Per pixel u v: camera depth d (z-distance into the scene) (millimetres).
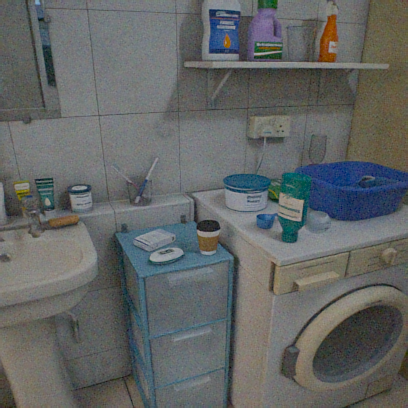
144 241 1146
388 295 1106
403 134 1346
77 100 1132
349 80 1470
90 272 931
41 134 1134
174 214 1327
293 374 1116
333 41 1202
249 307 1125
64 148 1176
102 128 1195
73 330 1333
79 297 962
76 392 1480
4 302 835
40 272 1097
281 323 1038
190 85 1243
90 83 1125
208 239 1079
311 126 1493
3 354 1042
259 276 1033
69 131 1161
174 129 1286
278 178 1421
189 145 1332
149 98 1211
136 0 1076
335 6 1179
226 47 1095
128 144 1248
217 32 1071
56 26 1030
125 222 1268
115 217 1247
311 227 1042
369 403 1430
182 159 1344
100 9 1052
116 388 1502
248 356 1197
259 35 1115
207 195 1362
